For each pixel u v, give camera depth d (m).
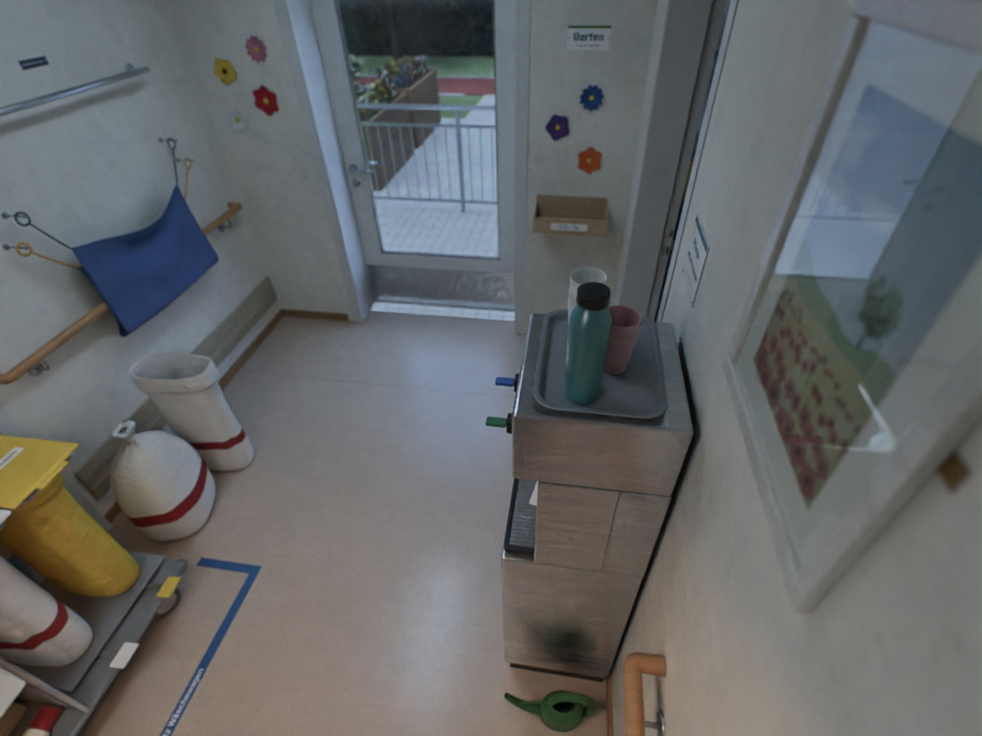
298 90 2.664
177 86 2.589
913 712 0.364
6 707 1.402
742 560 0.705
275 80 2.653
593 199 2.792
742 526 0.716
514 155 2.962
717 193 0.993
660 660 1.074
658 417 0.962
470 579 2.163
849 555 0.438
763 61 0.796
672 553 1.101
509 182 3.072
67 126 2.055
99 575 1.792
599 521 1.164
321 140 2.845
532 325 1.198
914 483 0.369
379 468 2.628
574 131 2.588
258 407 2.992
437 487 2.530
